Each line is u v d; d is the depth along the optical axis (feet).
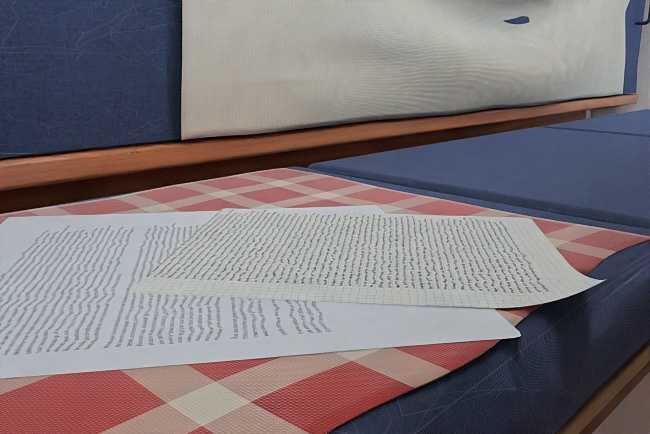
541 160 2.898
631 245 1.577
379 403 0.846
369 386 0.888
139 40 2.181
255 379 0.906
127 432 0.776
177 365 0.948
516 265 1.399
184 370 0.933
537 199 2.101
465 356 0.980
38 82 1.962
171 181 2.855
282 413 0.819
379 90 3.039
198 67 2.306
